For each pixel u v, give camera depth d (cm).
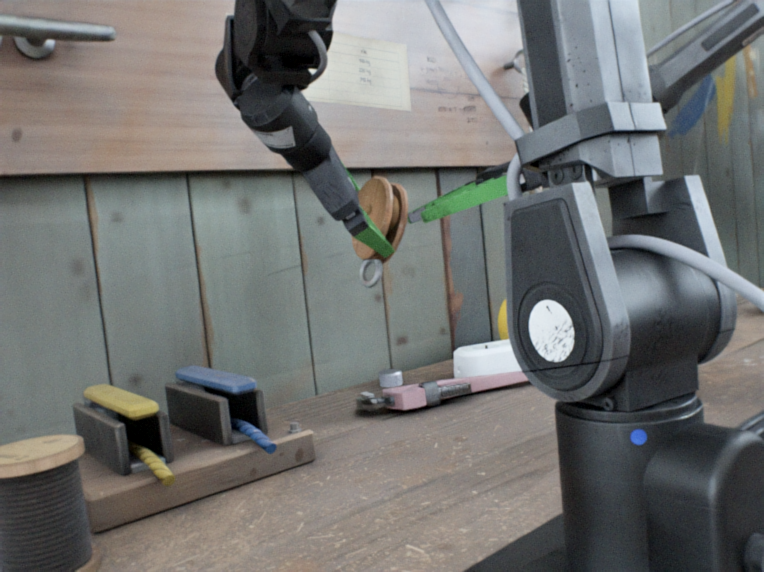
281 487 55.5
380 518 47.4
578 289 26.4
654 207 30.1
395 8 100.1
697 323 28.2
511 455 57.7
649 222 31.6
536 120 29.7
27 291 70.6
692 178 29.9
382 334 101.1
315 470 58.8
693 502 25.6
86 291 74.3
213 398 59.1
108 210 75.8
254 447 57.5
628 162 27.9
